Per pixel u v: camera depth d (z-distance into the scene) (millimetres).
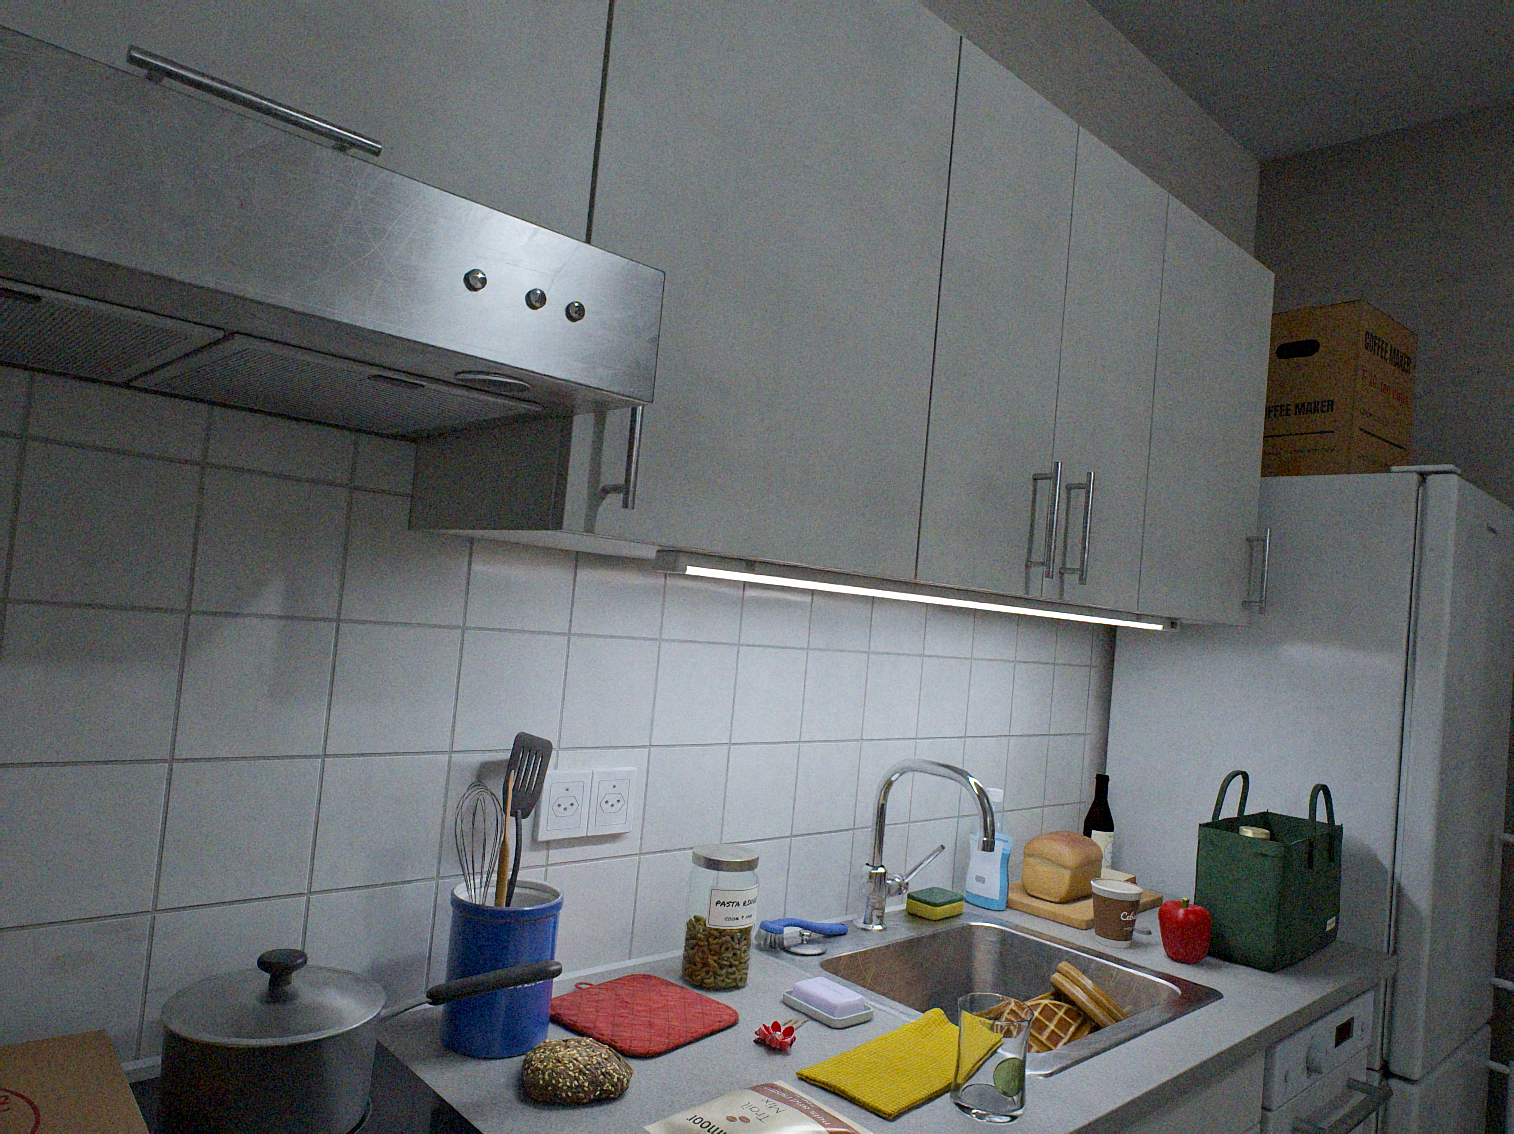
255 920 1084
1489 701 2059
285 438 1089
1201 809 2114
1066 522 1558
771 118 1115
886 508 1268
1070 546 1568
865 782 1752
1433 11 2106
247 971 986
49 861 958
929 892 1818
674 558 1102
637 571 1410
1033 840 1919
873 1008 1341
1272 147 2726
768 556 1133
